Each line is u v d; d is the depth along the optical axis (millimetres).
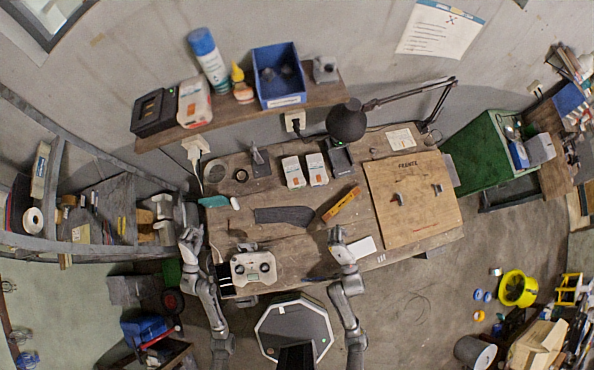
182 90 412
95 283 1032
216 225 848
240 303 1263
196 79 420
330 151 894
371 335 1438
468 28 352
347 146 867
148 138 447
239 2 284
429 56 502
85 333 708
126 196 718
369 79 608
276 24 362
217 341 713
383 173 870
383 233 816
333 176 890
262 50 421
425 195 847
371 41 445
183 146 691
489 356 948
